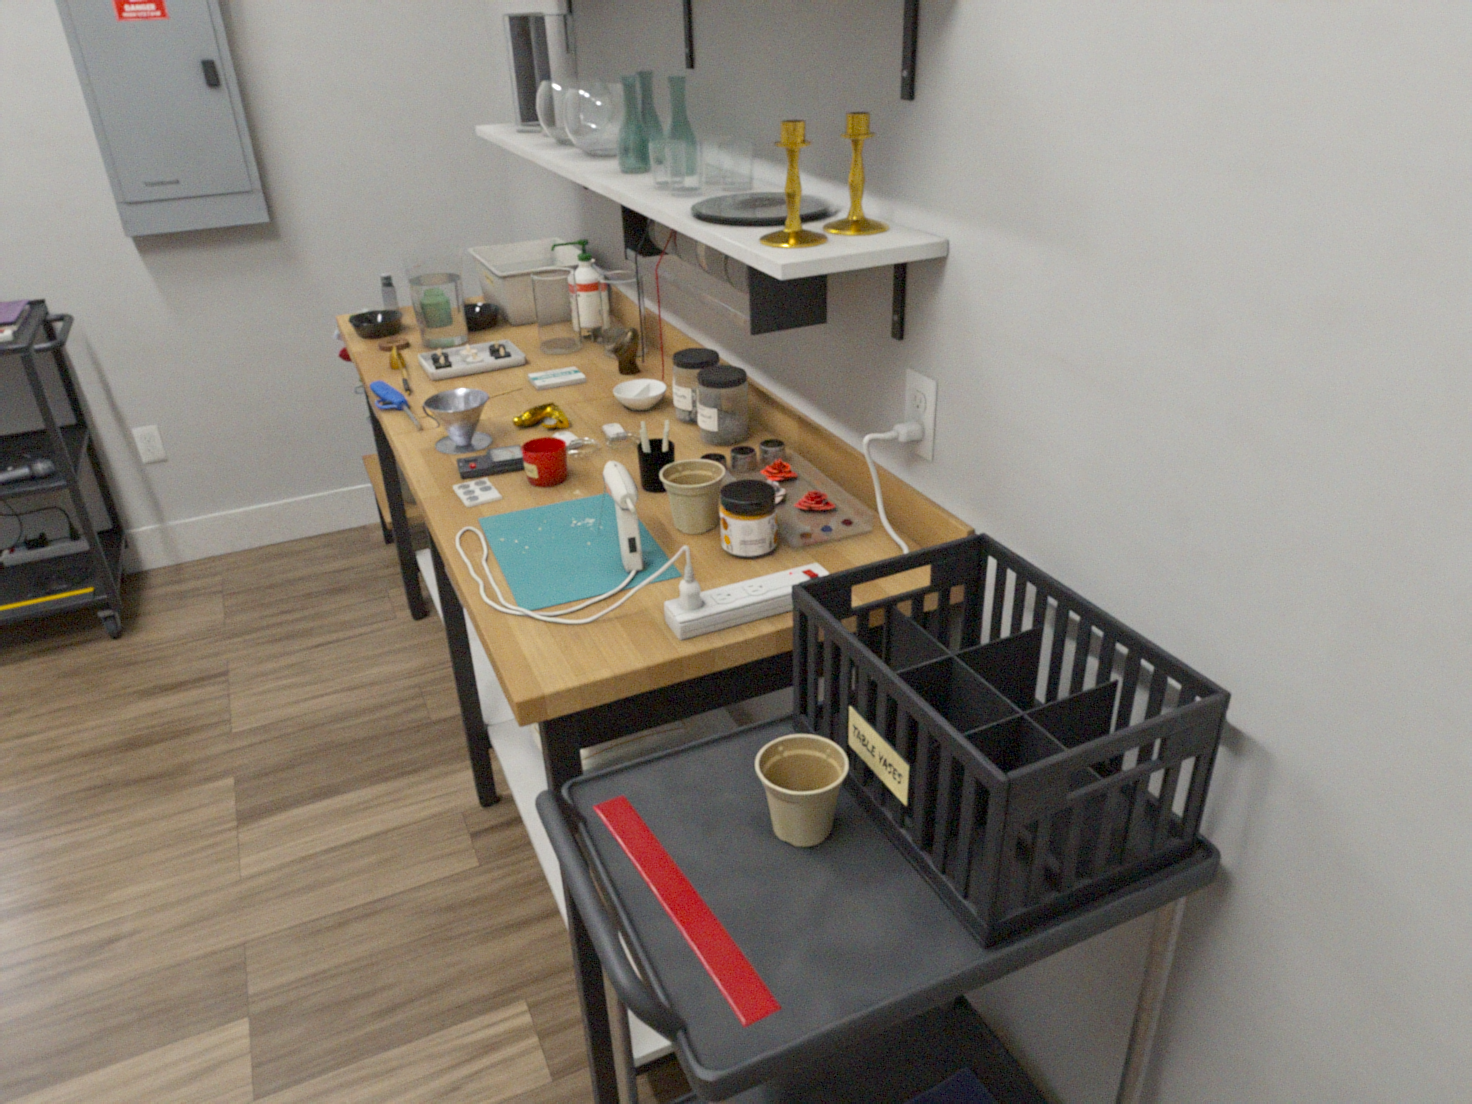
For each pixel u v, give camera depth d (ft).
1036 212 3.758
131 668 9.413
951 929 3.266
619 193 5.486
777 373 6.010
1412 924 3.001
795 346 5.727
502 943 6.588
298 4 9.543
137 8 8.782
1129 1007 4.312
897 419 4.934
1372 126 2.595
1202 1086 4.003
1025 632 3.883
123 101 9.007
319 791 7.891
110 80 8.909
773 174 5.513
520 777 6.960
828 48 4.760
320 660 9.437
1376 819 3.032
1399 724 2.896
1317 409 2.909
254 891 7.031
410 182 10.554
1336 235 2.744
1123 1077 4.049
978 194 4.029
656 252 6.225
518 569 4.800
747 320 4.814
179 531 10.992
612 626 4.364
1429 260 2.542
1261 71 2.835
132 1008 6.245
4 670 9.445
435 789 7.873
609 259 8.357
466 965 6.448
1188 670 3.307
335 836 7.466
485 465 5.747
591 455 5.950
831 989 3.086
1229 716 3.458
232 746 8.394
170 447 10.657
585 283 7.971
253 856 7.317
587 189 8.420
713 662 4.243
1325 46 2.658
